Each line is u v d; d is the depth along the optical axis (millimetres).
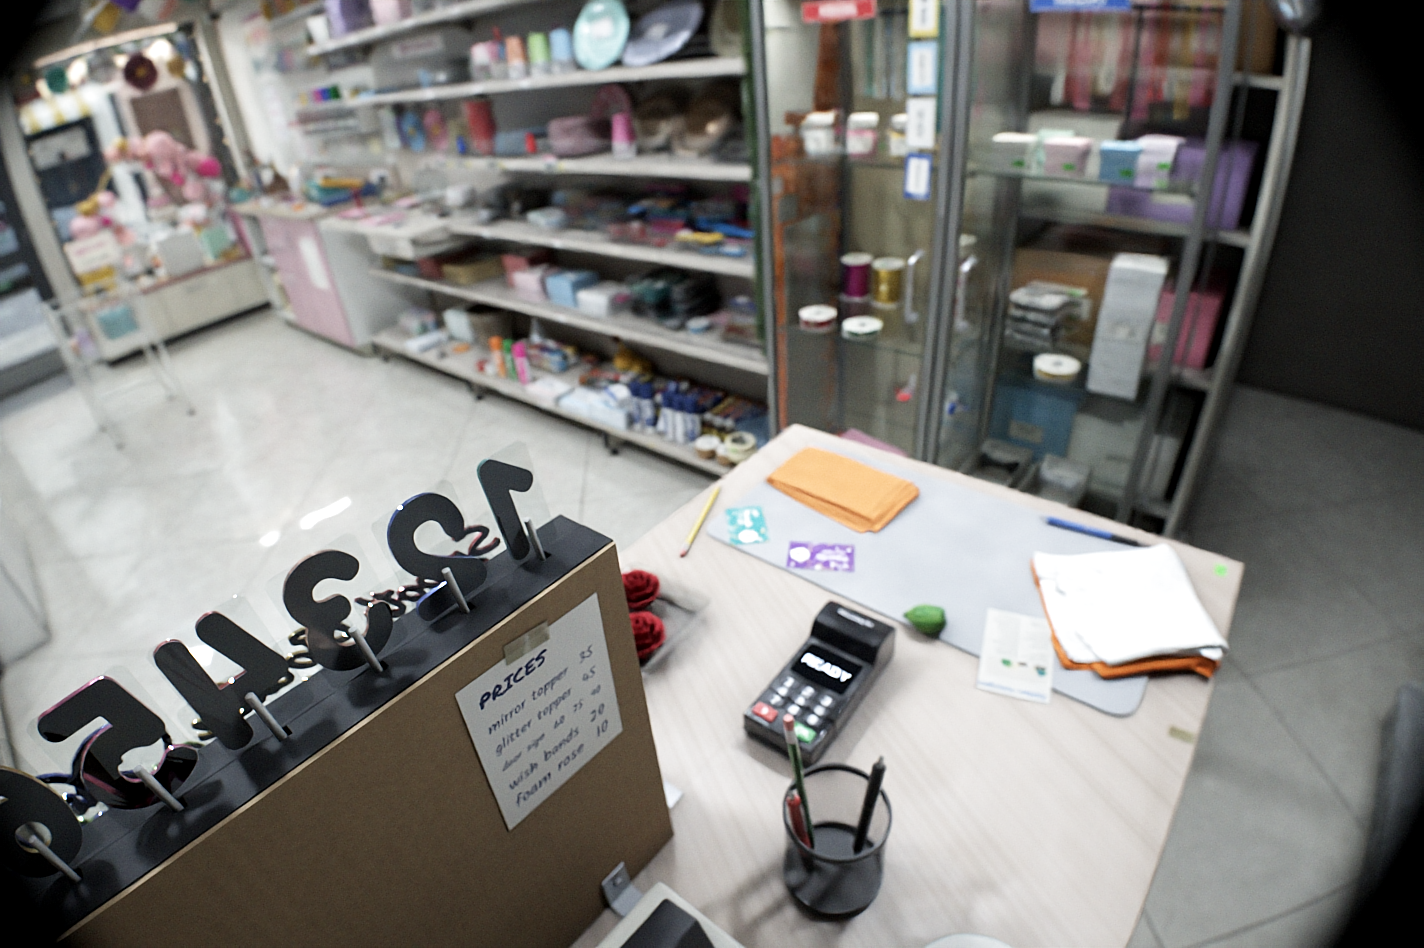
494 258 3382
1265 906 1194
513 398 3489
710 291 2650
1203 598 770
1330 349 2658
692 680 748
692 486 2673
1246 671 1692
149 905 253
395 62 3361
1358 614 1787
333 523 2672
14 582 2061
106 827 270
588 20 2135
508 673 382
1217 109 901
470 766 381
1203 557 827
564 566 404
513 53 2374
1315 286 2597
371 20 2781
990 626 768
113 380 4399
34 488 3175
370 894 349
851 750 658
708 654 777
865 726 679
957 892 533
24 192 4156
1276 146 1130
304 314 4429
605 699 459
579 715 443
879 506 950
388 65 3413
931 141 1211
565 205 2720
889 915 524
